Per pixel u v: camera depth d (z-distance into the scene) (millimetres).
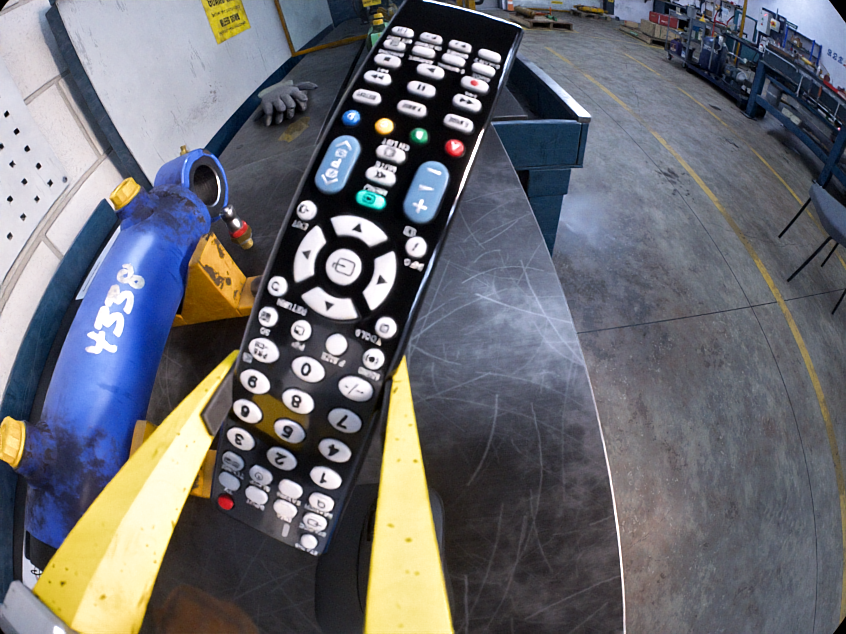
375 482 176
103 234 401
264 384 97
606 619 113
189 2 449
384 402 91
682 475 837
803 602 344
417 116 96
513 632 120
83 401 122
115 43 296
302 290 97
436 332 222
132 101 387
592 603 120
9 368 227
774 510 639
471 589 137
